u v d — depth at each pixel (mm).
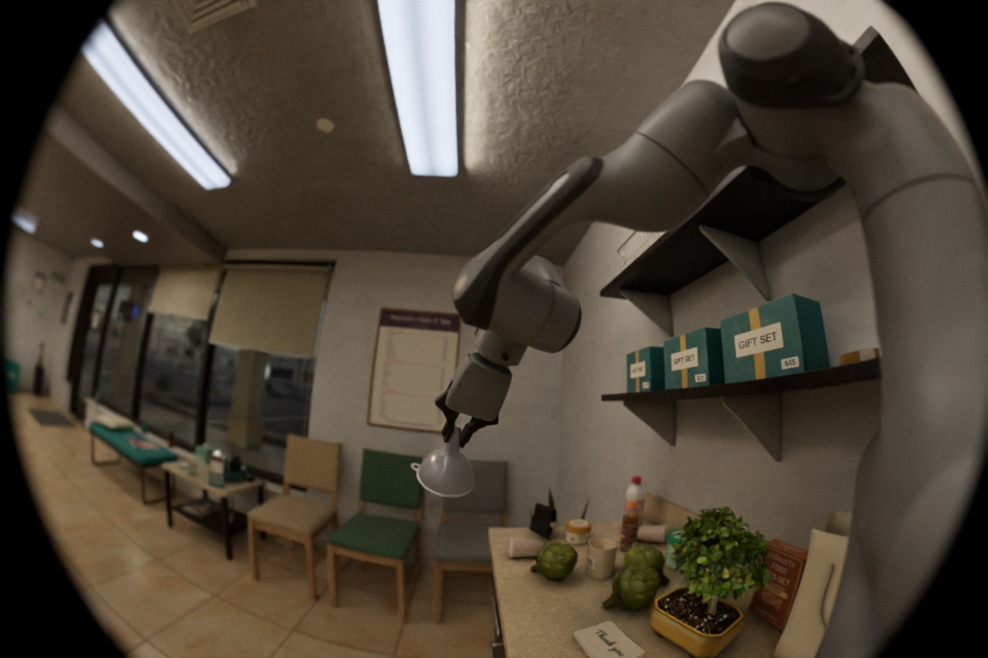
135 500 1010
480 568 1263
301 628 809
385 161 1311
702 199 256
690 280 817
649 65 737
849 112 90
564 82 873
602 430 1400
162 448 1456
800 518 338
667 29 587
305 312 2156
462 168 1376
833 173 153
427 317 2187
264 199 1507
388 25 611
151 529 871
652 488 898
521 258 326
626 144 270
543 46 738
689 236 594
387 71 825
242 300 2109
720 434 641
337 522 1603
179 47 423
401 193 1571
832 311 358
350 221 1842
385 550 1202
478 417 518
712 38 561
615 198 268
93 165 573
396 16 584
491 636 1058
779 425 449
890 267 87
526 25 666
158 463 1279
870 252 109
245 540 1364
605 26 633
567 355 2123
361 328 2118
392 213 1767
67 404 1291
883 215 88
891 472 57
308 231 1943
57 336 1401
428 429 1990
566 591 486
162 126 684
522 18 643
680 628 266
